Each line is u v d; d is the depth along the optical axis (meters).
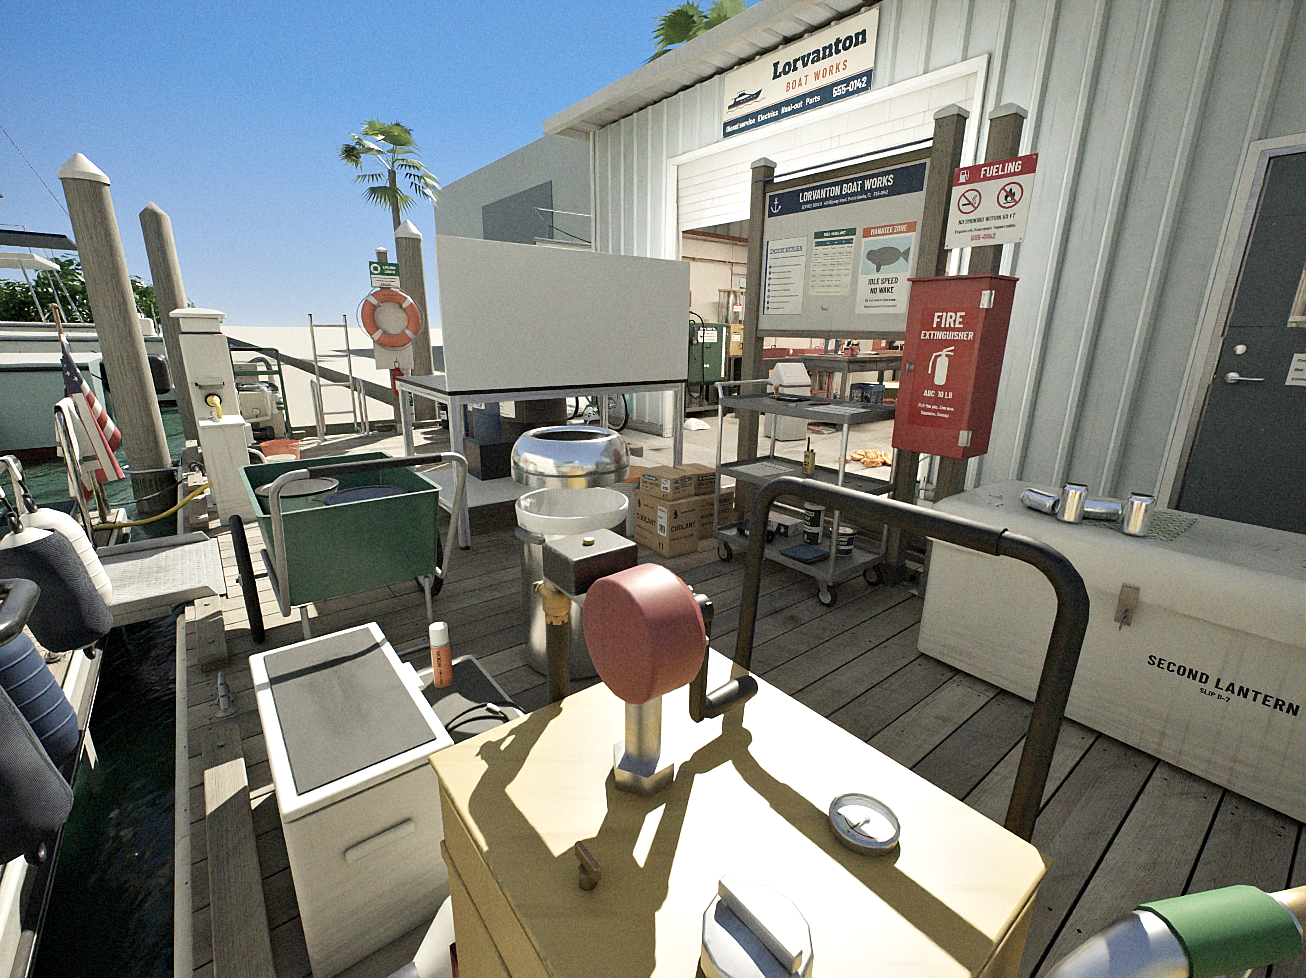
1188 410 3.069
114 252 4.694
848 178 2.694
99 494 3.496
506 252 2.952
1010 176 2.162
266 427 5.154
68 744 1.312
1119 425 3.315
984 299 2.091
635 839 0.521
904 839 0.526
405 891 1.154
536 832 0.527
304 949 1.148
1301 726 1.425
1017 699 1.966
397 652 2.152
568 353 3.292
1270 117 2.706
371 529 1.973
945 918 0.455
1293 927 0.407
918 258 2.478
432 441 6.166
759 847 0.515
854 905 0.465
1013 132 2.145
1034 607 1.860
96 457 3.203
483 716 1.517
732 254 8.443
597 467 1.833
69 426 3.012
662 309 3.621
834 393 9.742
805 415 2.493
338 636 1.522
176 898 1.302
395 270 6.195
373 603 2.572
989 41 3.536
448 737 1.162
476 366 2.988
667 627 0.499
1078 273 3.373
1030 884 0.485
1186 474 3.156
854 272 2.746
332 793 1.021
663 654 0.493
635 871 0.491
